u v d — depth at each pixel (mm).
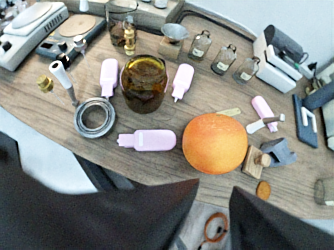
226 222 1000
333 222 306
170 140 230
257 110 306
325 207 250
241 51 395
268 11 368
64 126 225
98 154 221
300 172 276
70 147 215
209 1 426
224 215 1004
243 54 390
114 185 823
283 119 197
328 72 358
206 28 407
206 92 304
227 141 161
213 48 369
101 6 322
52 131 217
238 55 382
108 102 235
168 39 288
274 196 243
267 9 363
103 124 220
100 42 310
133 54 310
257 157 251
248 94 328
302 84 420
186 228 947
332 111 325
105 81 249
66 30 274
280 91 365
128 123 249
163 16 317
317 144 306
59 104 237
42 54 251
